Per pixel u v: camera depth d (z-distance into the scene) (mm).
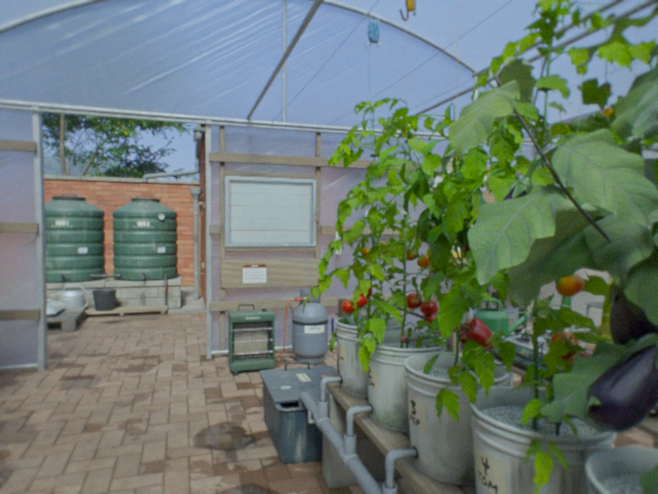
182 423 2745
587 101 1977
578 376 830
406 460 1429
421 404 1331
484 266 718
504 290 1115
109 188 8300
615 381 760
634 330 805
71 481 2143
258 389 3307
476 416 1069
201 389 3305
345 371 1980
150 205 6444
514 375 3694
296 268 4212
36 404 3042
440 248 1338
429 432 1319
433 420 1306
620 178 686
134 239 6281
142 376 3584
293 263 4202
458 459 1288
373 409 1683
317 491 2057
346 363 1969
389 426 1632
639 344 775
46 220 6009
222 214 4021
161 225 6409
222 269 4031
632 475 895
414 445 1383
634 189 681
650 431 1654
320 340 3878
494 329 2980
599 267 789
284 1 4089
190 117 3916
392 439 1566
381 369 1629
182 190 8638
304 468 2248
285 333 3987
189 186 8668
